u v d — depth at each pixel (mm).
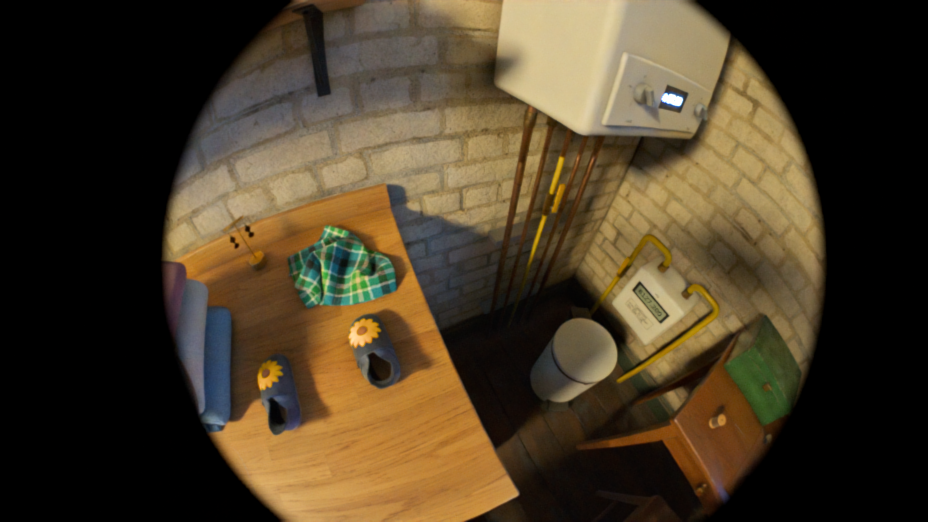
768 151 451
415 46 364
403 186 582
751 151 506
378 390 327
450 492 254
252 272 414
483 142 593
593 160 703
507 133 605
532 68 361
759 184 517
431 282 906
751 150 505
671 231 872
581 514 817
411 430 299
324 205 486
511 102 544
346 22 275
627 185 992
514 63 393
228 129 277
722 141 583
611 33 225
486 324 1378
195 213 322
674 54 271
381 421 300
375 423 297
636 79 279
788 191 429
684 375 879
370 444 278
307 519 182
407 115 460
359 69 350
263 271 421
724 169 612
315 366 331
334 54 307
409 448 284
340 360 345
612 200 1095
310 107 352
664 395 1074
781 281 512
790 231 454
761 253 568
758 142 471
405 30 334
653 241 865
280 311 376
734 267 670
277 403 277
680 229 834
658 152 813
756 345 470
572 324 976
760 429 422
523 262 1105
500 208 793
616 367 1311
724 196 642
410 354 368
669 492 847
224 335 298
